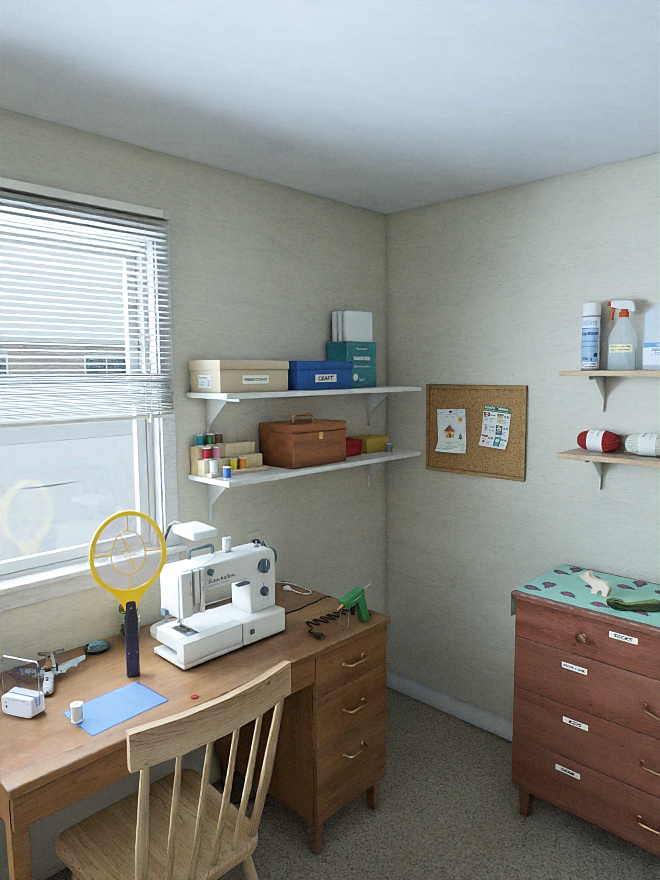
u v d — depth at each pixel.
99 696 1.719
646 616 1.969
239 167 2.303
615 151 2.156
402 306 2.986
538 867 2.056
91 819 1.654
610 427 2.359
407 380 3.000
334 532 2.895
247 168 2.314
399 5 1.286
